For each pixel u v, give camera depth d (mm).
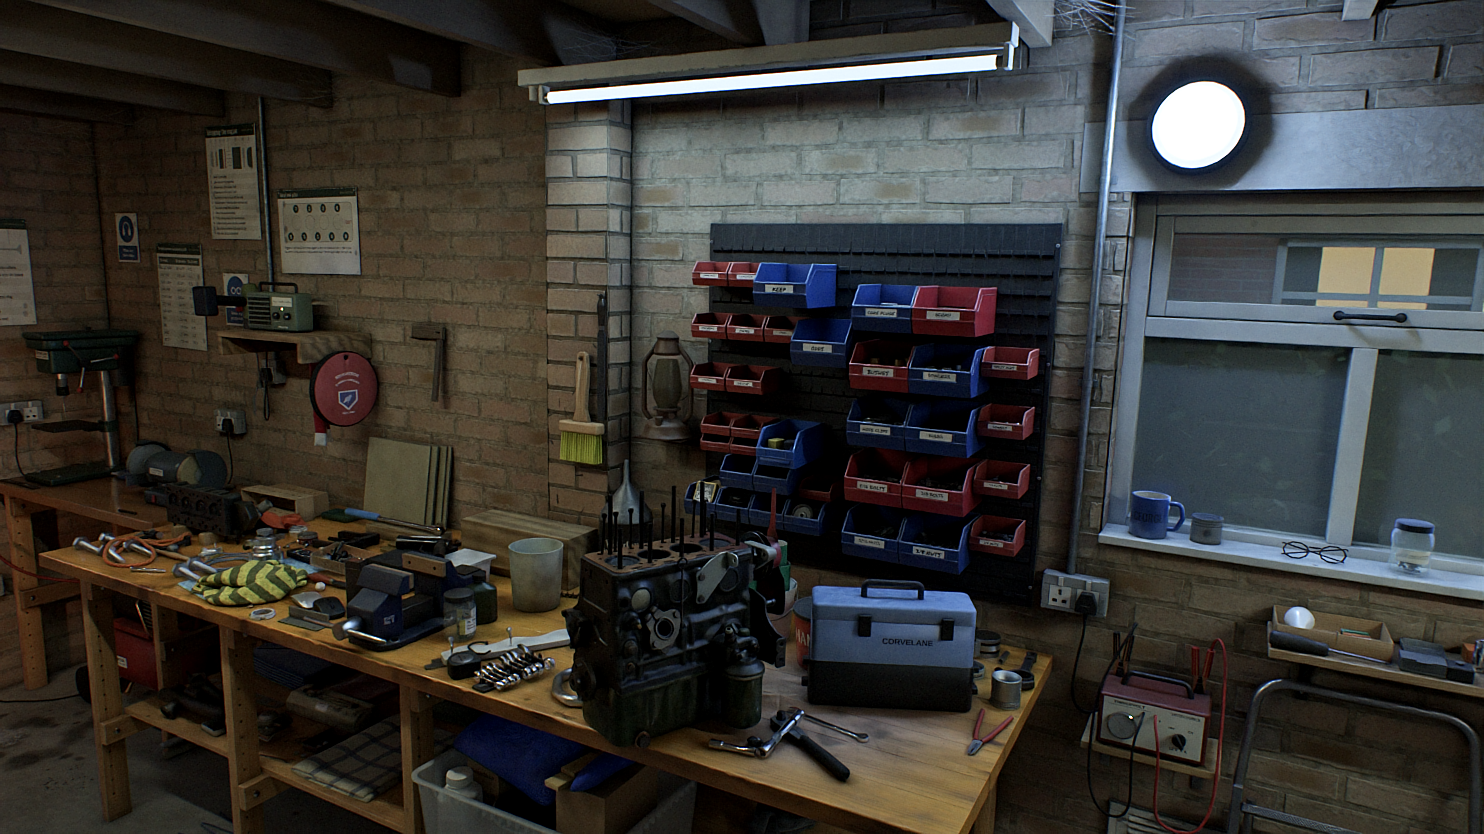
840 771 1672
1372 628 1932
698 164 2553
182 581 2610
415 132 3036
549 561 2429
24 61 2905
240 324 3597
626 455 2781
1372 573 1915
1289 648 1862
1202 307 2111
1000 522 2265
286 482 3604
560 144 2631
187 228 3687
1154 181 2022
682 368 2669
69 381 3925
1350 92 1835
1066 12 2061
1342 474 2012
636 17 2538
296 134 3310
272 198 3420
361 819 2999
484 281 2983
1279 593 2016
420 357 3164
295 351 3472
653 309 2687
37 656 3827
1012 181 2165
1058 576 2195
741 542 1920
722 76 2482
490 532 2721
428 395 3171
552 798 2108
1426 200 1879
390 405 3269
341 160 3218
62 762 3287
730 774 1696
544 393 2924
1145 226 2131
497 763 2151
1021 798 2355
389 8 1946
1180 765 1997
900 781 1681
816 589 2017
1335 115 1852
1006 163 2165
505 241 2918
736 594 1886
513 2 2258
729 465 2479
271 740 2769
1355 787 1995
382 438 3260
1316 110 1866
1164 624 2135
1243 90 1922
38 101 3462
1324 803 2028
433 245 3067
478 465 3102
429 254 3081
